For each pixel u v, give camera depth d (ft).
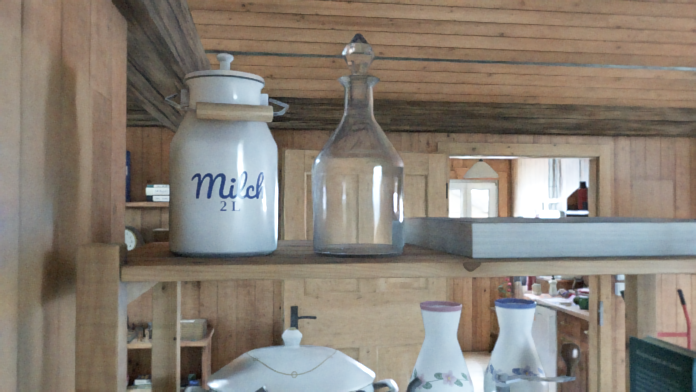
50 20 2.132
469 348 23.047
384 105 12.366
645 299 3.573
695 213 13.442
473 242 2.203
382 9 10.437
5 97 1.771
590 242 2.282
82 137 2.516
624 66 12.033
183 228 2.234
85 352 1.895
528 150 12.880
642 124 13.145
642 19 11.059
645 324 3.570
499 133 12.949
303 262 2.039
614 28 11.198
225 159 2.212
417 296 12.241
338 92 12.100
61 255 2.262
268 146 2.325
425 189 12.373
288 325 11.512
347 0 10.226
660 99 13.003
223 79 2.276
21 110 1.885
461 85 12.184
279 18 10.443
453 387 3.038
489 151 12.761
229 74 2.269
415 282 12.252
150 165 11.862
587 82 12.383
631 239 2.311
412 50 11.290
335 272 2.010
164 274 1.935
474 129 12.632
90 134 2.635
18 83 1.864
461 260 2.124
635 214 13.243
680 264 2.181
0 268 1.742
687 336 12.425
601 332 13.028
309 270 1.999
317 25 10.632
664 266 2.173
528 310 3.194
